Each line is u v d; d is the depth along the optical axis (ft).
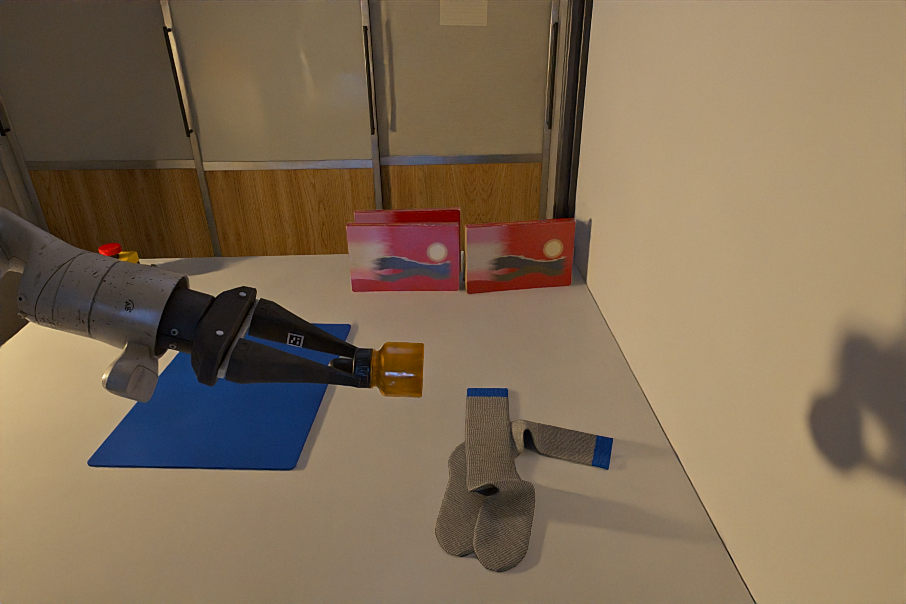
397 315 3.816
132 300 1.634
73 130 6.821
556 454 2.678
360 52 6.453
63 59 6.492
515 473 2.578
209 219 7.198
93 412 2.997
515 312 3.835
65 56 6.479
